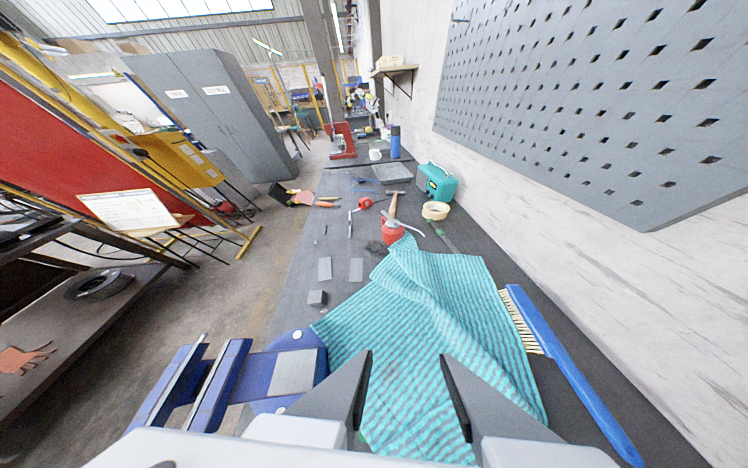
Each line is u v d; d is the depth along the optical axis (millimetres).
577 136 293
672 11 191
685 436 249
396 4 1093
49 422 820
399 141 1190
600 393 288
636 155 234
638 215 241
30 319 1082
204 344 295
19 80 675
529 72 351
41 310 1127
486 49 446
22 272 1233
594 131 271
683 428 249
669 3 191
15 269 1212
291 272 533
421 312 405
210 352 1001
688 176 199
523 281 454
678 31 189
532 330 325
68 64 4721
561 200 354
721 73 171
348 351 357
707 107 181
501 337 354
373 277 482
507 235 517
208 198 2644
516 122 399
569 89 292
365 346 359
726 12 164
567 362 276
